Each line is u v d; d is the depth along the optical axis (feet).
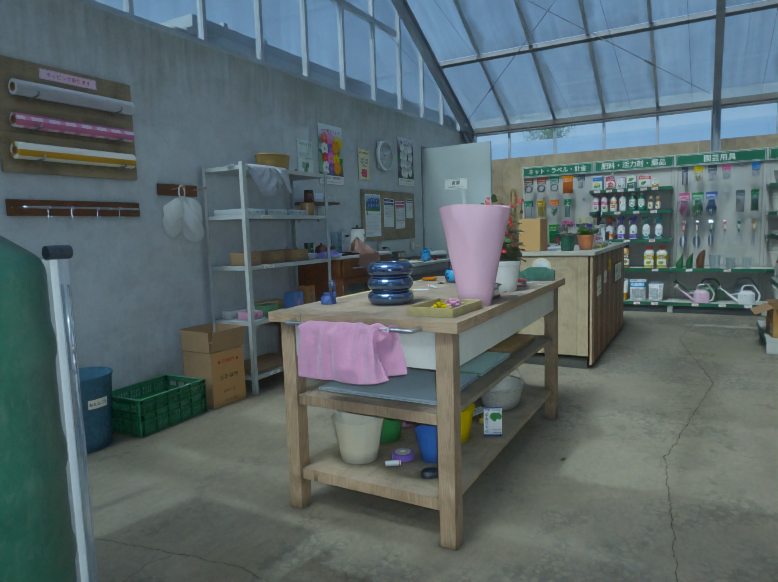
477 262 6.498
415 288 8.871
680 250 21.676
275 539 6.317
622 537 6.136
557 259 13.256
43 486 2.365
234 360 11.492
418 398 6.360
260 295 13.886
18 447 2.225
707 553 5.793
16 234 8.937
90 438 9.012
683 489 7.183
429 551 5.988
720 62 18.572
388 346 5.905
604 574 5.502
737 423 9.427
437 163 21.248
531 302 8.437
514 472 7.834
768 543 5.935
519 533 6.281
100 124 10.061
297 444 6.900
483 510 6.815
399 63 20.088
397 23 19.953
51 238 9.416
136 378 10.897
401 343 6.057
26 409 2.285
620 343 15.910
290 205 14.603
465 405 6.270
